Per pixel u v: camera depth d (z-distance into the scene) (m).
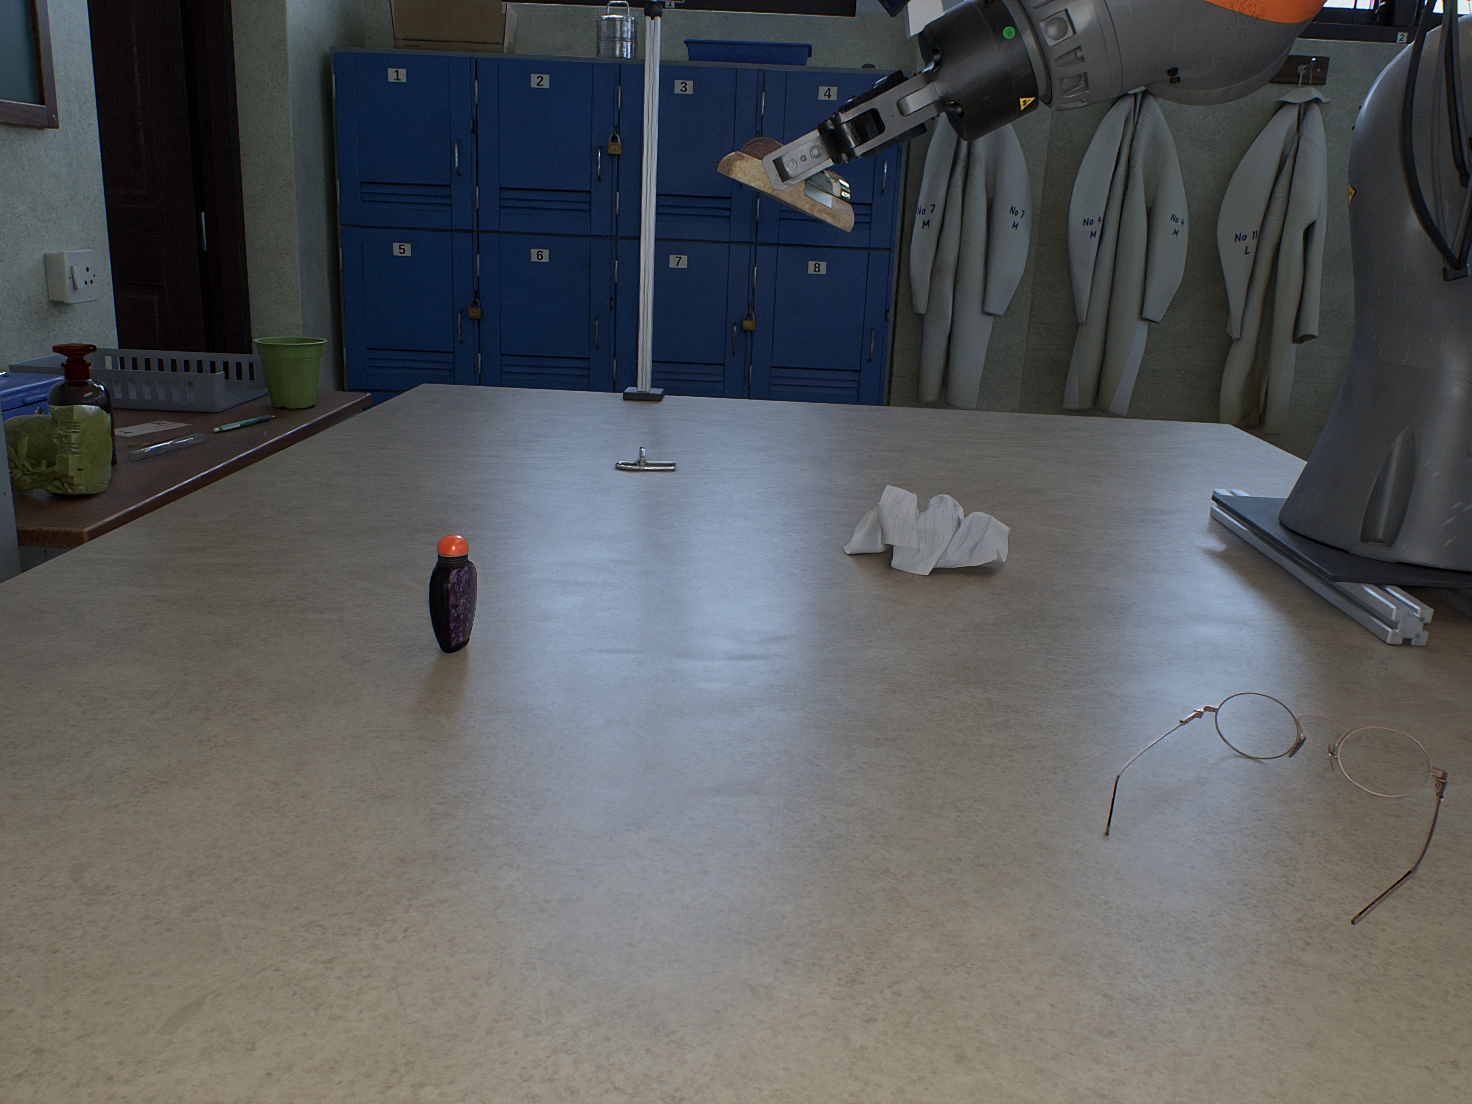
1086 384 3.802
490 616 0.885
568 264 3.446
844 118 0.674
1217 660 0.861
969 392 3.748
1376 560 1.006
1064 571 1.066
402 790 0.621
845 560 1.069
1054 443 1.686
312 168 3.313
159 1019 0.441
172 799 0.600
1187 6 0.665
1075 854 0.587
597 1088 0.417
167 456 1.637
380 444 1.476
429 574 0.977
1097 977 0.491
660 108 3.323
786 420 1.773
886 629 0.895
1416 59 0.870
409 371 3.545
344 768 0.641
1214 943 0.518
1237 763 0.695
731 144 3.346
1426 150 0.967
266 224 3.223
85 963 0.471
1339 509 1.037
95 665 0.762
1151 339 3.890
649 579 0.990
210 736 0.671
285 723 0.692
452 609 0.792
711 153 3.353
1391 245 1.003
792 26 3.655
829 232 3.405
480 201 3.402
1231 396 3.808
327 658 0.792
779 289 3.452
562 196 3.399
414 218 3.419
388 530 1.100
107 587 0.911
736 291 3.456
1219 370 3.913
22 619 0.836
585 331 3.497
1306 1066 0.443
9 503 1.238
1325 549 1.034
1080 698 0.781
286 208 3.211
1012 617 0.935
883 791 0.643
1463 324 0.972
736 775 0.654
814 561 1.062
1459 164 0.942
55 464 1.396
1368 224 1.020
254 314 3.290
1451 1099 0.428
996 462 1.534
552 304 3.478
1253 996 0.483
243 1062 0.421
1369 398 1.030
